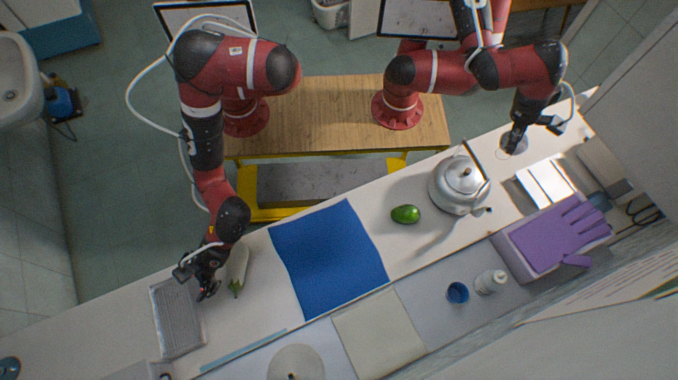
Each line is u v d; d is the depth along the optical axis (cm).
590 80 221.7
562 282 86.0
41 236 199.3
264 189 209.7
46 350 117.6
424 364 68.0
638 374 19.3
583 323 36.7
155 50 282.0
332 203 139.4
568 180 139.8
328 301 124.9
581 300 49.5
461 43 94.0
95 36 274.3
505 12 110.3
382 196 140.9
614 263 73.8
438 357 67.7
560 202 86.5
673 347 20.4
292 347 77.9
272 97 158.8
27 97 161.4
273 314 123.1
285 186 210.7
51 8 246.5
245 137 150.3
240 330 120.9
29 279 177.0
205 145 95.8
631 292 38.8
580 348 28.9
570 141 152.1
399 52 128.1
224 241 103.1
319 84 162.0
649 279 40.7
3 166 191.8
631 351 22.9
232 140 149.9
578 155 147.3
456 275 86.2
